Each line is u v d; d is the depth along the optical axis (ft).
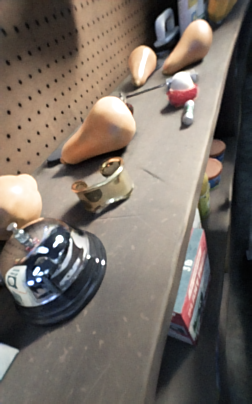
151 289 0.482
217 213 2.170
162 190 0.707
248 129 5.771
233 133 2.971
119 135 0.891
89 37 1.556
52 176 1.057
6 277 0.460
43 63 1.219
